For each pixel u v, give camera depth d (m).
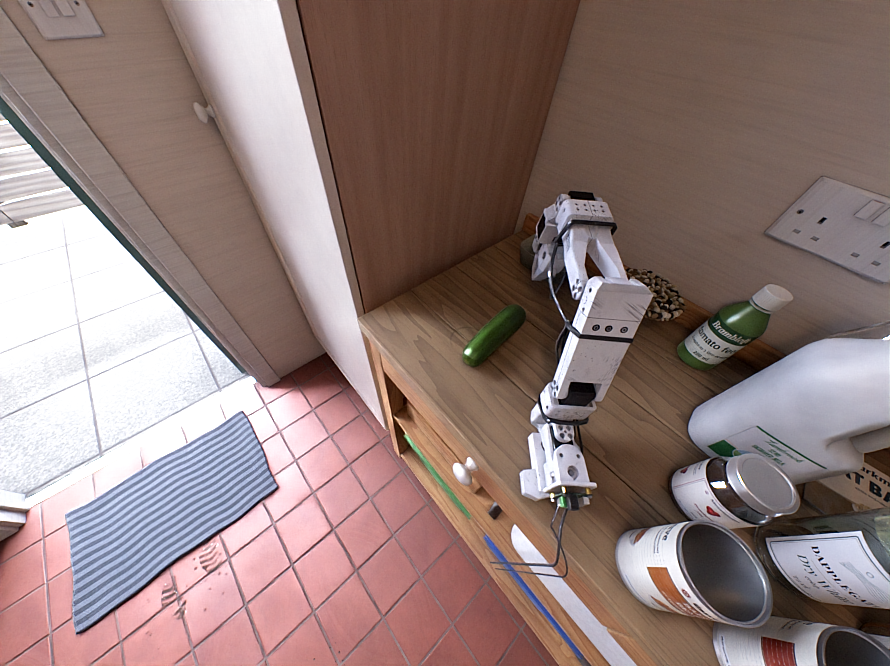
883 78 0.313
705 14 0.383
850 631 0.232
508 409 0.452
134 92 0.594
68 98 0.543
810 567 0.298
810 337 0.462
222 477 1.125
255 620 0.891
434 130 0.442
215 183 0.779
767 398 0.335
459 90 0.428
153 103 0.621
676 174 0.489
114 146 0.621
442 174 0.507
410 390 0.555
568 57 0.521
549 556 0.429
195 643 0.853
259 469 1.147
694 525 0.293
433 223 0.570
